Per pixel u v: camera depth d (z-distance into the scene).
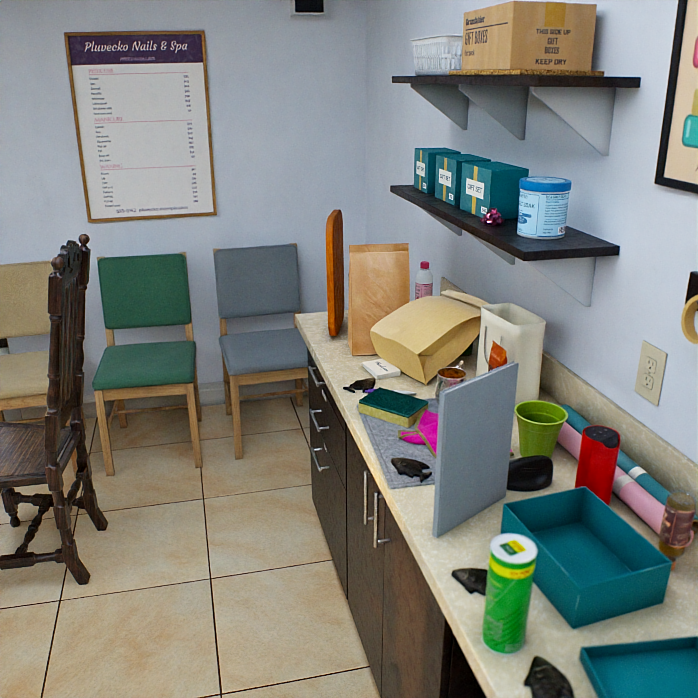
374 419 1.735
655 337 1.436
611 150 1.521
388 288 2.086
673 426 1.404
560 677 0.970
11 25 2.961
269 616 2.327
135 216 3.379
